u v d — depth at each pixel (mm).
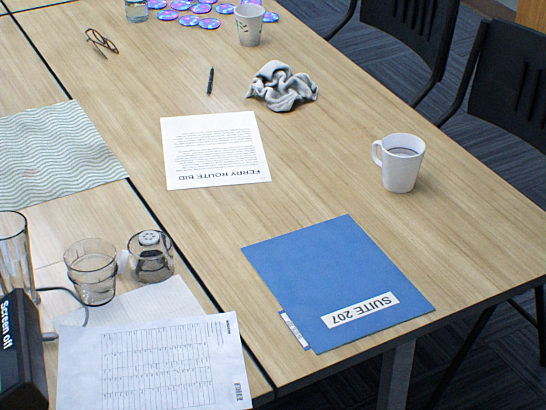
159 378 1360
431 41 2406
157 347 1411
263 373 1386
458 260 1583
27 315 1361
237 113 1977
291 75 2071
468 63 2151
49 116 1961
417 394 2271
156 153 1850
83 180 1769
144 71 2129
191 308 1482
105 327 1446
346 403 2246
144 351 1404
